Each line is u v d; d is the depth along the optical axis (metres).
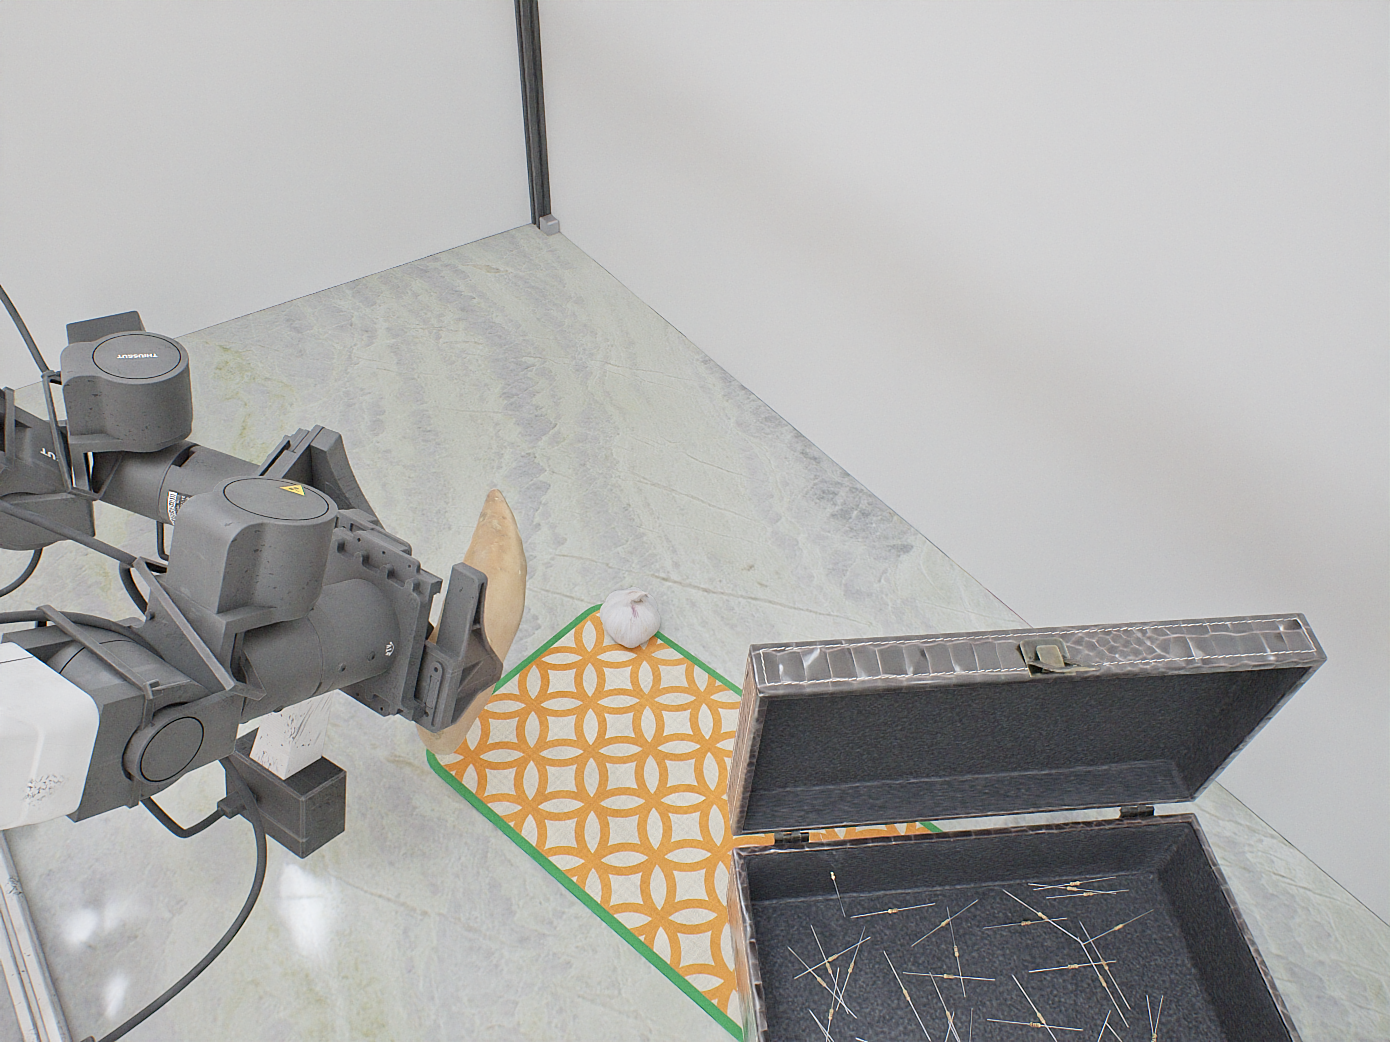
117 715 0.445
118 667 0.459
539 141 1.295
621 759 0.830
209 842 0.772
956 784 0.724
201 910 0.738
